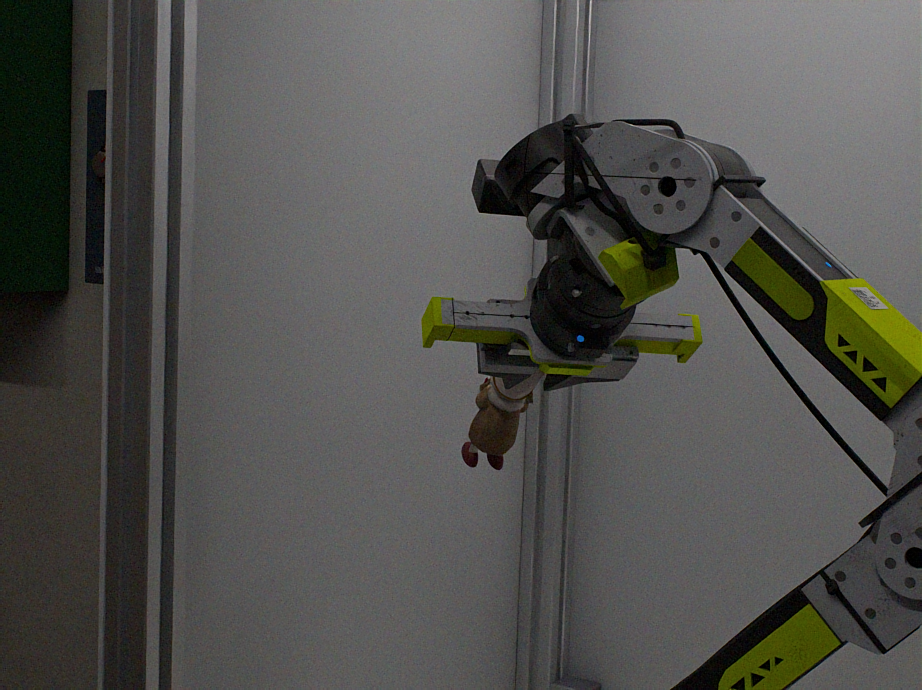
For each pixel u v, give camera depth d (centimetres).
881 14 131.6
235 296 112.5
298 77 116.5
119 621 103.2
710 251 85.2
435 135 132.6
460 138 136.0
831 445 136.3
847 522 135.9
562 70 146.1
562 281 90.1
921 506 78.9
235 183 111.5
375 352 127.8
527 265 147.6
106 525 103.5
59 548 221.4
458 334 97.9
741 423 141.1
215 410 111.7
